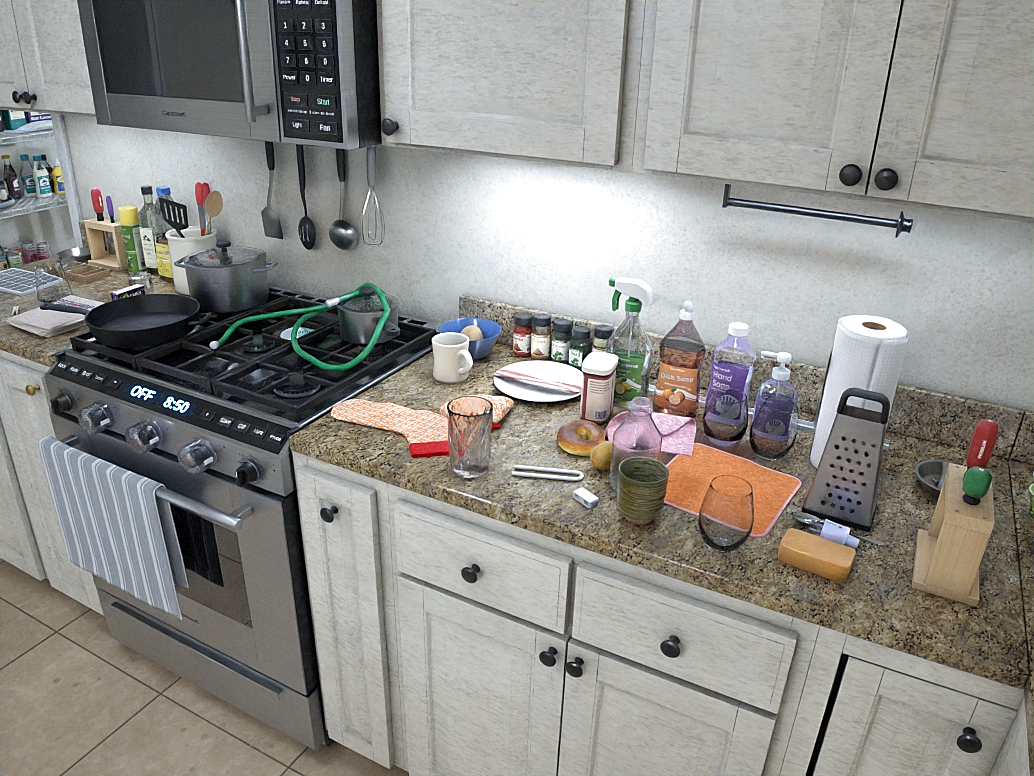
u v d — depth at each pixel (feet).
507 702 4.769
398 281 6.724
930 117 3.525
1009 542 4.032
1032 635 3.391
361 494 4.687
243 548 5.392
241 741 6.297
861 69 3.573
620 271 5.712
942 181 3.584
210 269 6.372
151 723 6.409
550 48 4.246
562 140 4.408
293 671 5.682
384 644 5.204
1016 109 3.341
